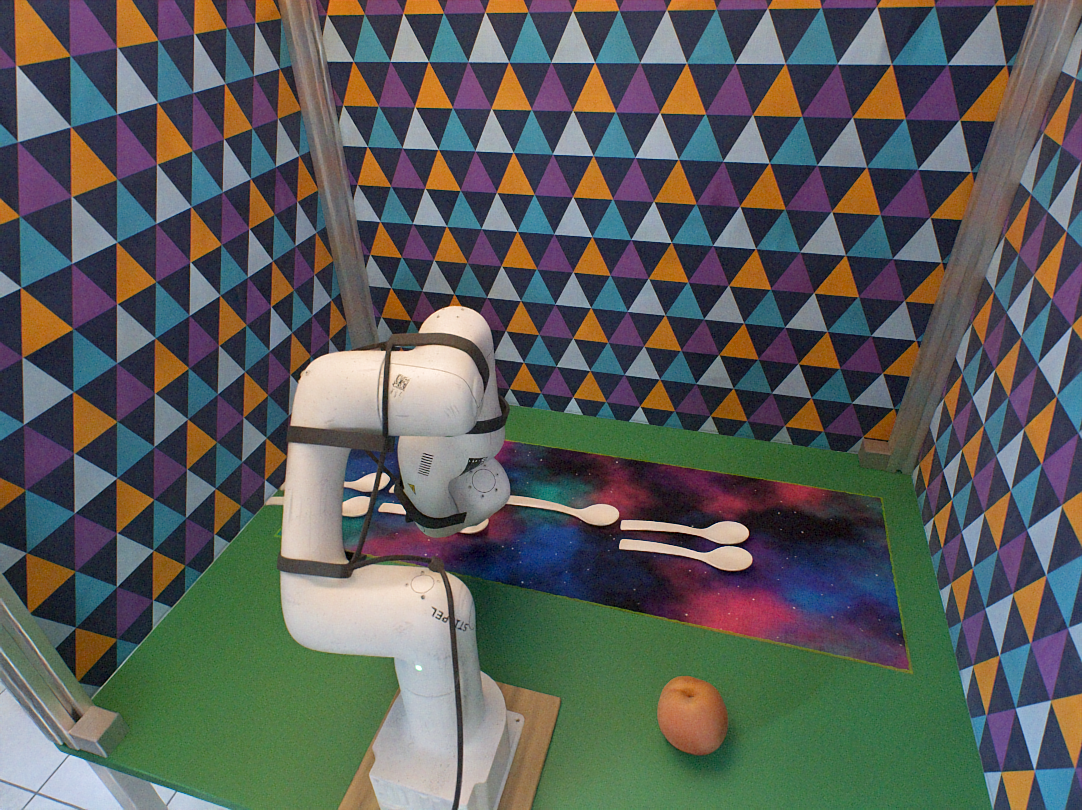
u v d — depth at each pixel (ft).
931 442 3.437
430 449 2.388
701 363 3.820
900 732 2.518
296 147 3.533
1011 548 2.419
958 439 3.074
